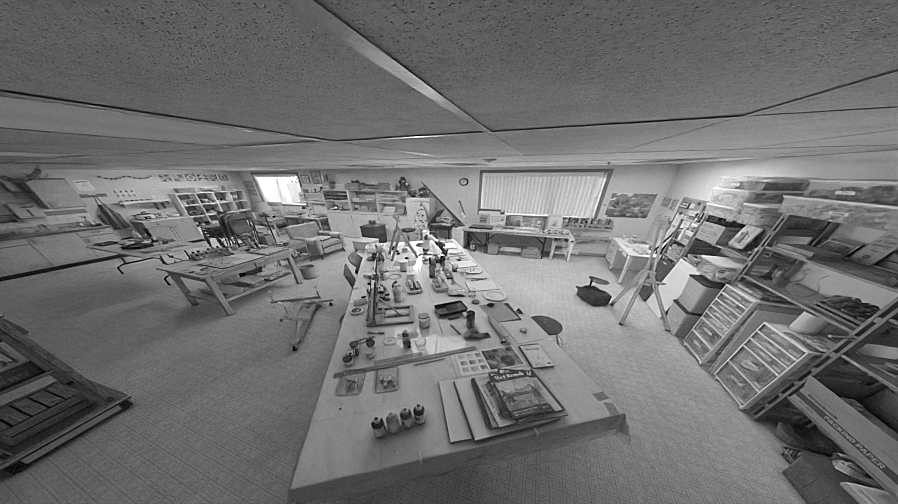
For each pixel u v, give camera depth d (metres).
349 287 3.882
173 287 3.924
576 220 4.900
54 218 4.819
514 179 5.032
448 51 0.259
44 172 4.639
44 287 3.955
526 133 0.794
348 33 0.219
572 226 4.972
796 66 0.304
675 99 0.438
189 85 0.351
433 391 1.345
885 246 1.476
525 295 3.591
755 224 2.009
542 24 0.213
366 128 0.697
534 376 1.356
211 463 1.527
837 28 0.223
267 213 6.780
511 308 2.162
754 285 2.034
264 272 3.817
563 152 1.556
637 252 3.727
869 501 1.128
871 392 1.405
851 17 0.207
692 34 0.230
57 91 0.375
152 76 0.318
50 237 4.505
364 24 0.211
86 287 3.945
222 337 2.710
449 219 5.568
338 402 1.285
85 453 1.587
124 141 0.916
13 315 3.166
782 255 2.074
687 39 0.239
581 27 0.218
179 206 6.307
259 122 0.608
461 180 5.331
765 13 0.201
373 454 1.045
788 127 0.716
